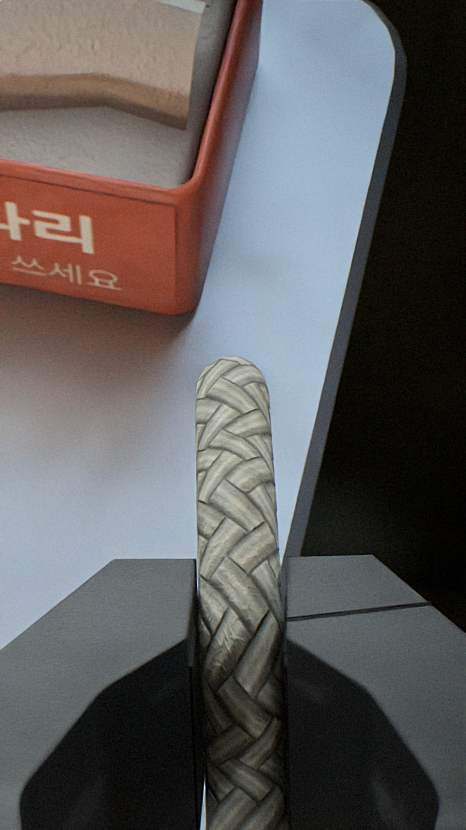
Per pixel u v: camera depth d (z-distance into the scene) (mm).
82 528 519
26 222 506
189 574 189
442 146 771
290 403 527
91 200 485
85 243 508
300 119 559
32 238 513
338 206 548
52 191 486
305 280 540
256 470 194
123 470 524
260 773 187
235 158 557
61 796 158
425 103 746
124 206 484
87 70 499
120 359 536
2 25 491
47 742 156
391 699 159
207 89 507
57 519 521
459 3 683
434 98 742
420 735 153
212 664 184
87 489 523
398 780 155
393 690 161
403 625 173
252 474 193
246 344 535
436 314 903
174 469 523
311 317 536
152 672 171
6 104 507
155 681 172
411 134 769
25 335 542
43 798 154
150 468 524
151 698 172
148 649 173
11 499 524
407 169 794
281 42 570
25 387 536
